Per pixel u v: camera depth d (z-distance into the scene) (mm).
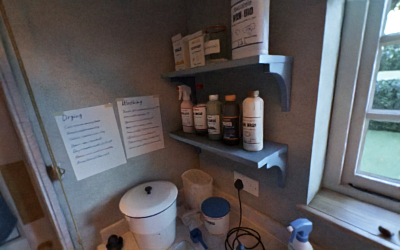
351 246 586
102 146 783
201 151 1135
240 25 546
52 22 617
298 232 583
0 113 640
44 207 767
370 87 600
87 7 672
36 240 767
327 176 746
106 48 734
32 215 744
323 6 498
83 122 723
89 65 706
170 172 1044
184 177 1072
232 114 671
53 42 627
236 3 540
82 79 698
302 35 554
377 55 578
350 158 689
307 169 639
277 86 653
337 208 642
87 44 691
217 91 899
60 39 638
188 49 843
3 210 656
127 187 889
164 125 968
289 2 560
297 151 652
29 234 749
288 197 726
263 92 703
